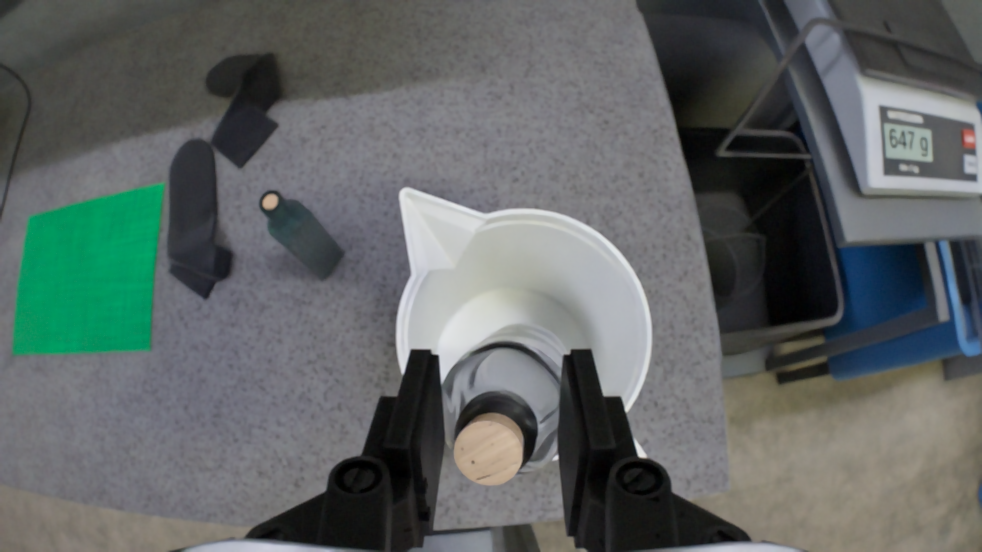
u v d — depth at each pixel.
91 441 0.492
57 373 0.512
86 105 0.609
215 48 0.616
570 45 0.594
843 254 0.975
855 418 1.303
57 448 0.489
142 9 0.639
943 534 1.169
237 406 0.501
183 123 0.587
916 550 1.169
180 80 0.605
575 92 0.577
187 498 0.478
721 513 1.264
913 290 0.740
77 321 0.526
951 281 0.630
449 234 0.370
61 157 0.589
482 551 1.036
